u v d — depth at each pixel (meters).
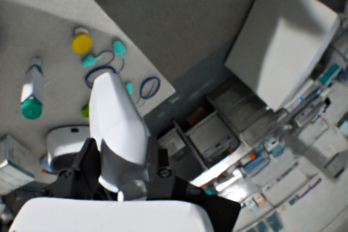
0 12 0.211
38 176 0.665
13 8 0.227
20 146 0.482
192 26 1.477
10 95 0.363
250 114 2.048
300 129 1.898
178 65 1.765
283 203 1.810
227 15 1.538
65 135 0.528
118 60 0.494
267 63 1.621
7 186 0.426
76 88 0.485
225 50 1.913
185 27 1.454
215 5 1.393
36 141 0.530
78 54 0.413
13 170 0.399
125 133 0.150
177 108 2.305
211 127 2.221
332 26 1.022
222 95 2.263
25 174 0.443
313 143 2.117
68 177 0.102
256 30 1.595
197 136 2.248
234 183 2.383
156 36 1.395
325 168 1.925
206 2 1.334
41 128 0.508
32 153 0.555
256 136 1.937
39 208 0.068
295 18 1.242
